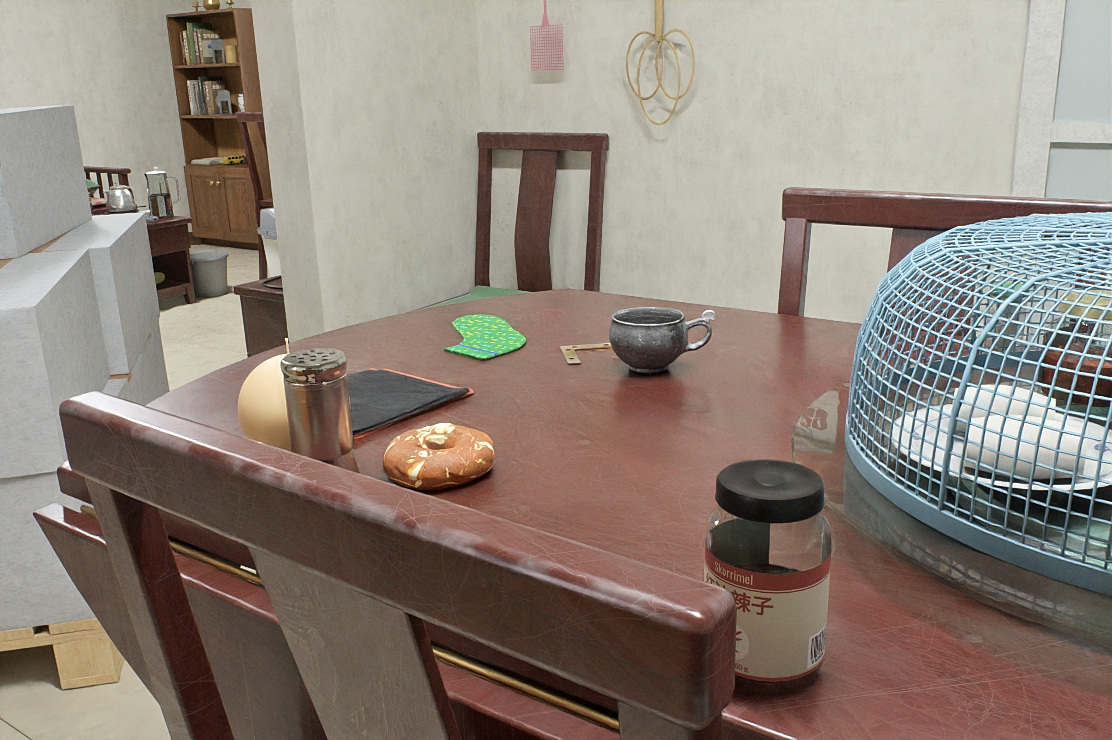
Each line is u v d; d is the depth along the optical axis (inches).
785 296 58.05
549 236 111.63
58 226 93.56
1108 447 29.62
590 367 45.89
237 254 249.42
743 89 98.18
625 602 14.06
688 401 40.90
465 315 56.24
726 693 14.22
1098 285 24.11
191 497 20.56
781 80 95.74
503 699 24.08
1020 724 20.59
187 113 256.74
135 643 33.22
